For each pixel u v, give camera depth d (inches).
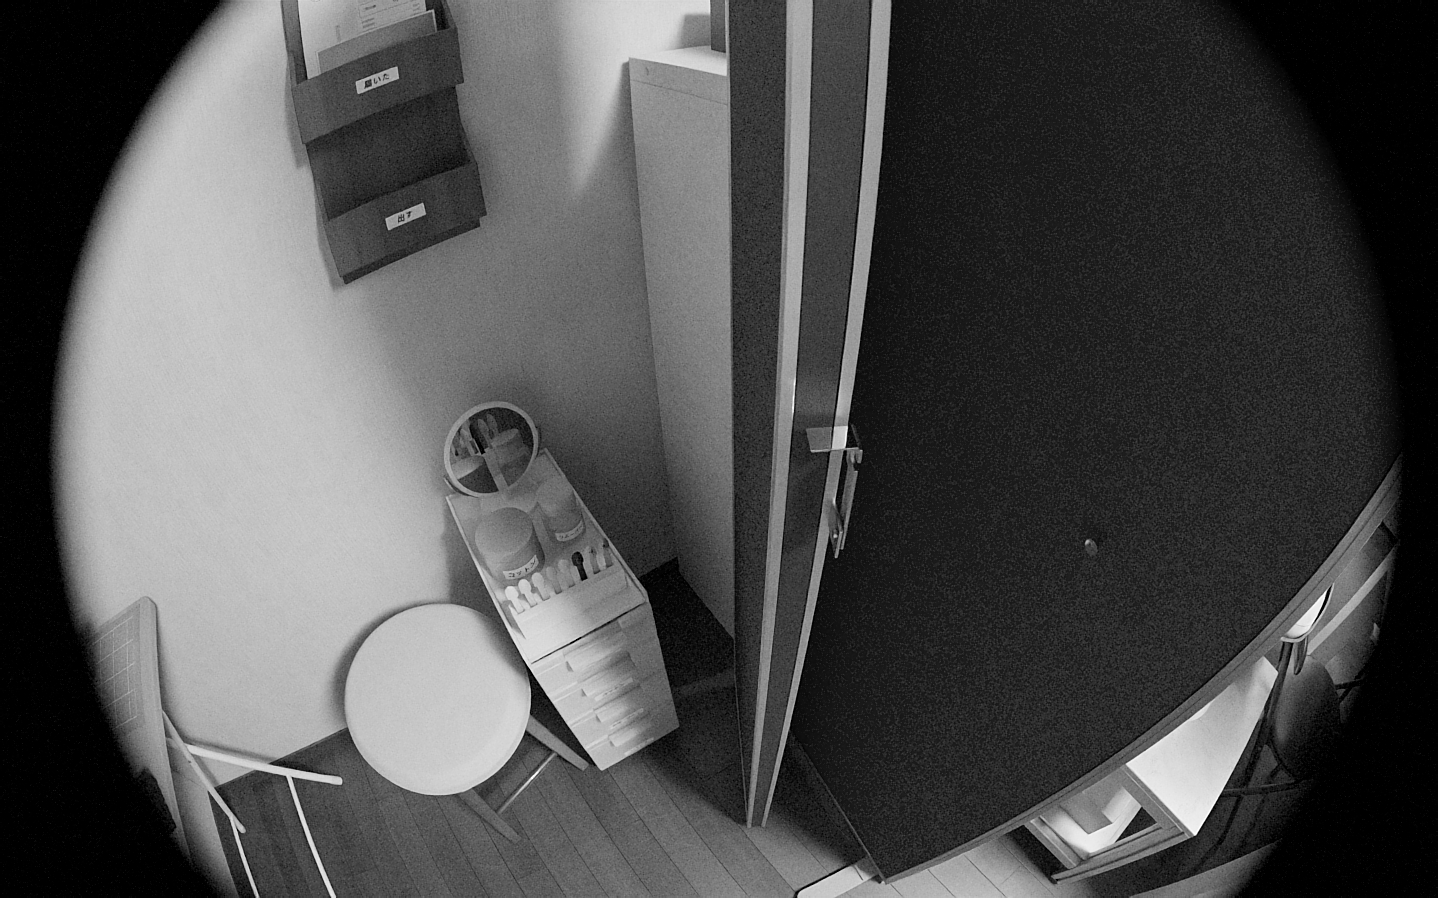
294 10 15.70
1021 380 14.77
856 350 11.03
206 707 32.83
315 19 16.64
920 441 20.03
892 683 27.56
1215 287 8.48
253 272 22.66
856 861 40.30
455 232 28.74
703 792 45.17
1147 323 10.45
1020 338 14.31
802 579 16.20
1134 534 12.36
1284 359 7.36
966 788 23.27
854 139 8.24
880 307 19.59
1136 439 11.67
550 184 30.80
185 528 26.22
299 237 23.48
